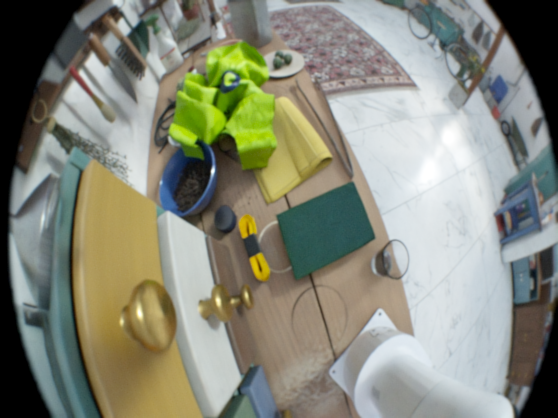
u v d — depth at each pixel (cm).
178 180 31.6
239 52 29.1
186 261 14.8
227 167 33.9
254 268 27.5
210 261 21.5
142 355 6.4
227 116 32.4
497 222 93.7
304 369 25.8
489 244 93.7
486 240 95.2
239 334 21.5
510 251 69.5
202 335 13.4
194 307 13.7
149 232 10.4
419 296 97.0
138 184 33.0
